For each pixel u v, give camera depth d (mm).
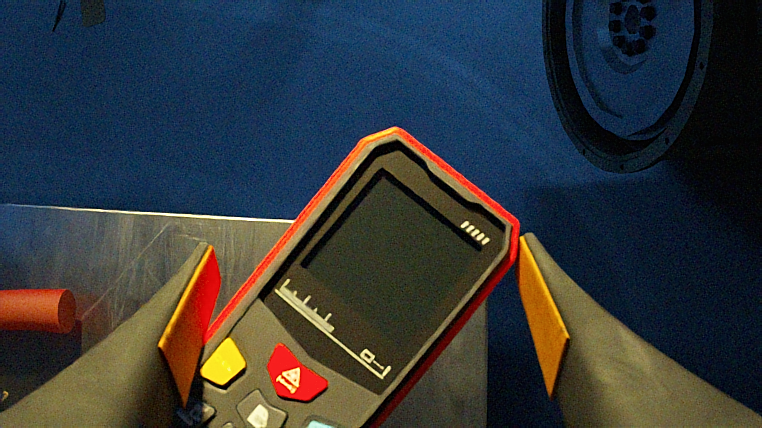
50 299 343
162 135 1237
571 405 108
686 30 721
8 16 1264
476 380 404
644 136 899
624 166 897
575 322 114
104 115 1233
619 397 93
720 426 83
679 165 1369
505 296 1239
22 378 366
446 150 1303
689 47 721
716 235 1336
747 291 1311
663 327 1263
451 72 1352
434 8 1390
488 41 1385
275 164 1251
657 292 1281
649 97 856
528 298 141
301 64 1314
